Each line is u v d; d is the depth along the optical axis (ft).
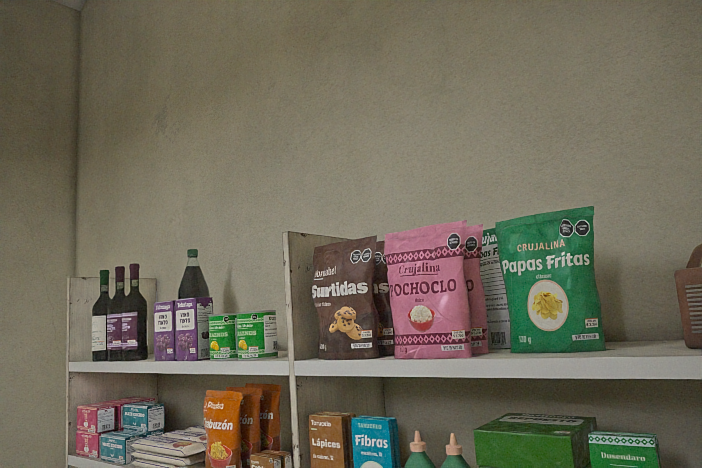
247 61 6.102
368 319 3.576
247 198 5.899
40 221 7.886
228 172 6.138
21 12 8.107
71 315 5.908
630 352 2.736
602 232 3.645
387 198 4.758
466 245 3.454
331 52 5.319
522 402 3.878
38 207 7.893
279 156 5.646
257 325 4.208
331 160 5.198
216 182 6.256
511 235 3.270
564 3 3.935
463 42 4.424
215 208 6.227
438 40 4.573
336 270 3.738
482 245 3.783
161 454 4.775
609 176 3.647
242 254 5.871
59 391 7.736
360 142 4.998
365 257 3.660
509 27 4.186
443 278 3.237
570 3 3.907
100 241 7.797
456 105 4.415
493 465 2.901
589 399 3.604
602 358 2.569
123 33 7.916
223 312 5.984
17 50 7.978
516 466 2.824
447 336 3.152
